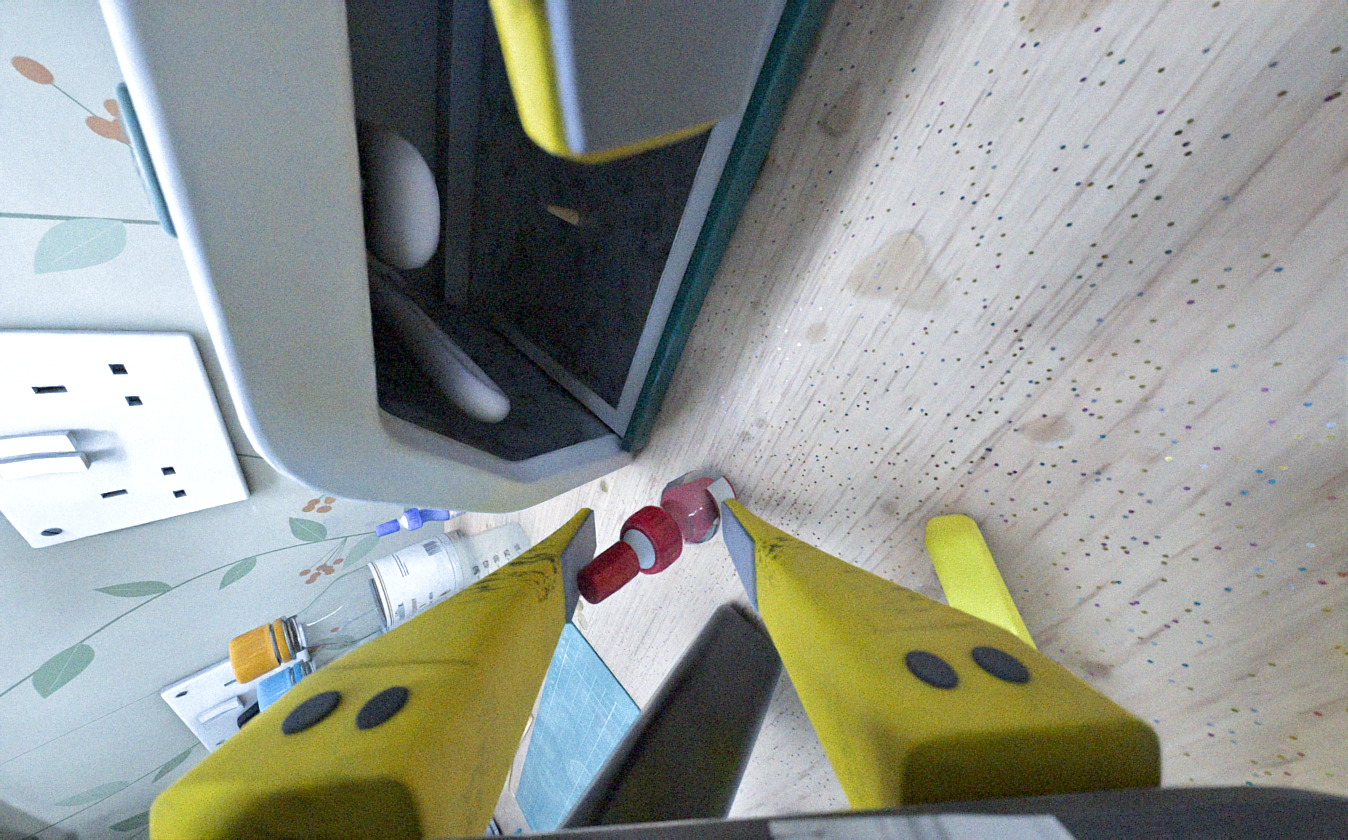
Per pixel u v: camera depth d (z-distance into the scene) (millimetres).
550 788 306
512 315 180
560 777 285
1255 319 54
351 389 53
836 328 92
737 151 86
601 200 125
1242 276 54
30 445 174
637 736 84
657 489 148
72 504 197
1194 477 60
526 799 362
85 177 156
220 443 231
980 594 70
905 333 83
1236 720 62
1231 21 51
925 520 87
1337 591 54
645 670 179
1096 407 66
